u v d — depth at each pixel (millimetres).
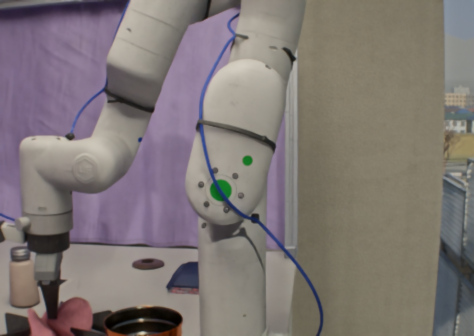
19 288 958
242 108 632
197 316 946
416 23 1830
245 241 734
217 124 633
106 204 1414
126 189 1405
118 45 713
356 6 1846
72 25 1366
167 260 1282
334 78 1886
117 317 638
